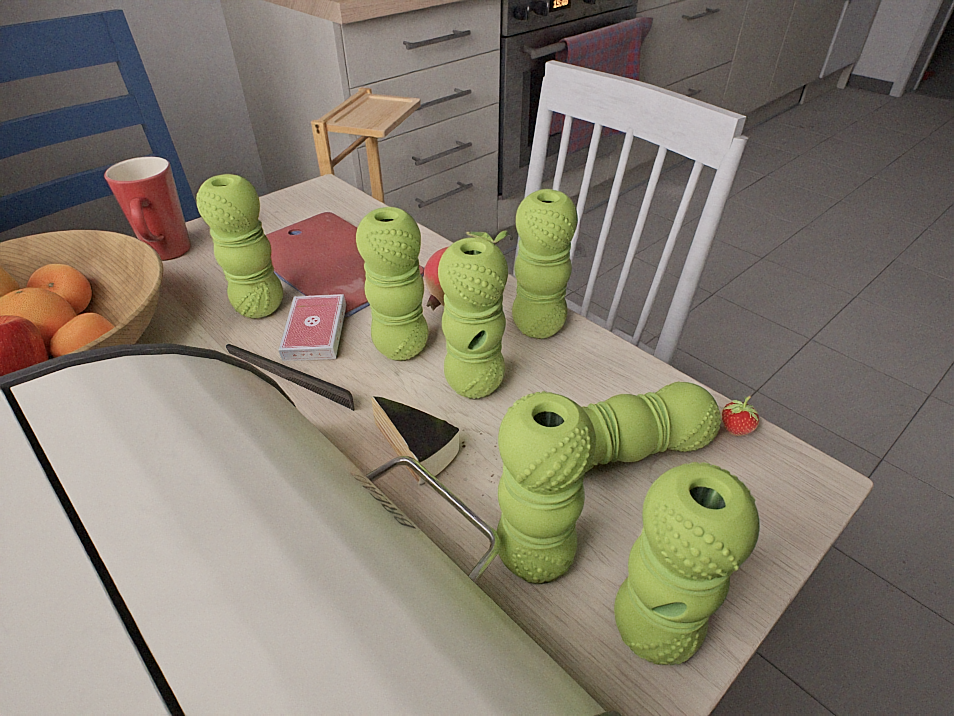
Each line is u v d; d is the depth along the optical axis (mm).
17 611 263
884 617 1196
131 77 1104
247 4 1560
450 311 553
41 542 289
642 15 2022
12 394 379
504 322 571
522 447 366
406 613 294
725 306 1980
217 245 663
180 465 339
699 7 2221
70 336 602
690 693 406
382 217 583
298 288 761
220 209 619
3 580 274
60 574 276
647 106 947
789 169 2772
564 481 372
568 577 470
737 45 2537
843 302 1991
